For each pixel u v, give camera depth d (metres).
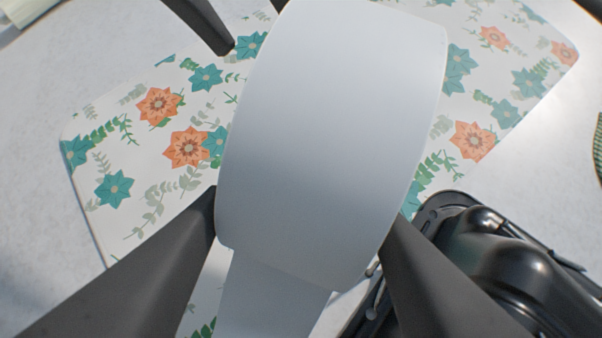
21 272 0.243
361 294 0.234
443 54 0.082
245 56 0.335
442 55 0.082
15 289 0.237
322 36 0.082
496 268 0.127
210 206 0.098
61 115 0.316
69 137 0.298
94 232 0.255
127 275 0.062
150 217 0.260
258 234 0.094
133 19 0.378
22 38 0.382
